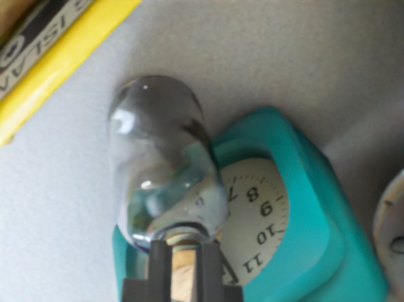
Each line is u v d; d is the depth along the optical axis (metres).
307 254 0.273
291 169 0.302
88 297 0.399
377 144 0.372
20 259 0.379
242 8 0.323
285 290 0.275
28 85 0.249
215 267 0.236
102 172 0.358
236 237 0.316
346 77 0.349
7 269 0.381
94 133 0.345
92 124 0.343
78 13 0.245
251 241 0.309
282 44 0.335
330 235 0.275
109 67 0.329
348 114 0.360
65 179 0.357
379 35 0.339
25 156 0.347
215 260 0.239
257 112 0.339
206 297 0.221
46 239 0.374
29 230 0.370
